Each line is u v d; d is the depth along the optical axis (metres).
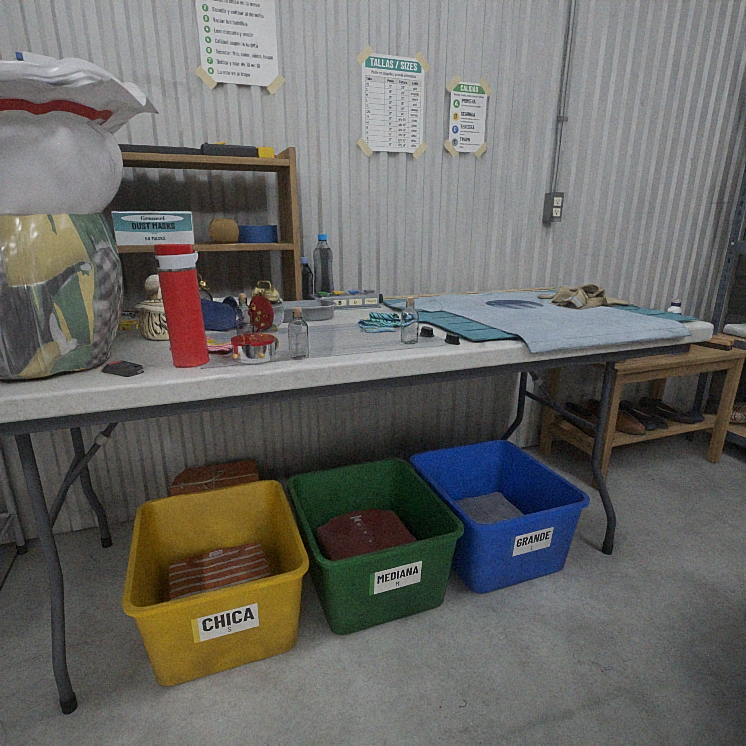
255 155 1.331
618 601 1.354
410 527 1.548
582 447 1.965
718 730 1.013
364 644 1.216
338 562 1.132
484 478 1.762
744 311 2.403
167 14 1.328
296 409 1.789
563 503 1.485
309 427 1.835
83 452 1.371
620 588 1.401
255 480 1.584
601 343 1.145
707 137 2.092
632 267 2.171
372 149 1.614
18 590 1.389
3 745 0.982
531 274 1.994
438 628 1.263
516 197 1.854
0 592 1.381
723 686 1.108
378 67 1.547
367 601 1.222
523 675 1.134
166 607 1.003
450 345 1.085
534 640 1.228
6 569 1.472
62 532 1.635
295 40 1.447
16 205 0.762
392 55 1.551
